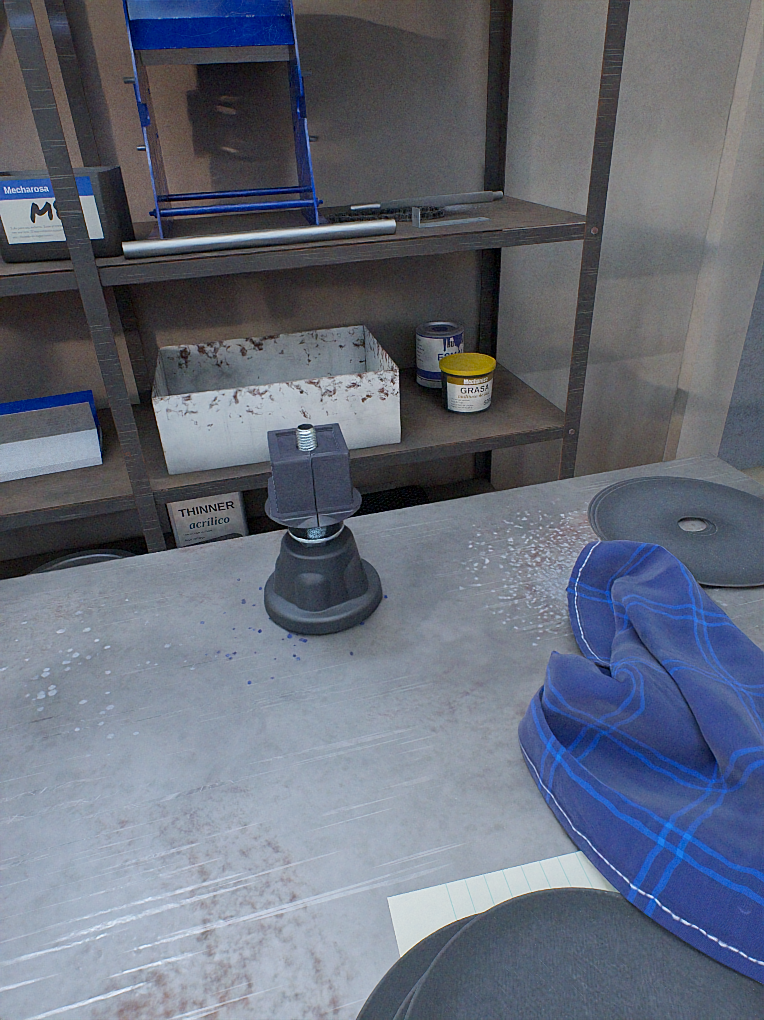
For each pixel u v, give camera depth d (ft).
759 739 0.831
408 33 4.482
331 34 4.371
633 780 0.883
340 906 0.787
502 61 4.645
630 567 1.236
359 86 4.556
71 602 1.298
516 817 0.875
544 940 0.725
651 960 0.704
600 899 0.759
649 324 6.066
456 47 4.597
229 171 4.596
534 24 4.655
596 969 0.699
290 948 0.750
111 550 5.322
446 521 1.491
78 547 5.644
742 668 1.025
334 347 4.946
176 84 4.281
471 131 4.882
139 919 0.784
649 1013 0.664
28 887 0.821
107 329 3.435
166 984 0.724
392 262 5.188
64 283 3.291
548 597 1.253
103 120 4.271
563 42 4.758
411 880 0.810
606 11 4.735
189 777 0.947
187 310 4.960
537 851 0.834
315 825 0.876
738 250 5.754
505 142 4.810
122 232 3.452
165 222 3.902
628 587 1.150
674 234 5.702
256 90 4.411
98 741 1.008
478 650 1.140
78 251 3.231
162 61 3.869
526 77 4.804
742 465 6.997
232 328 5.109
